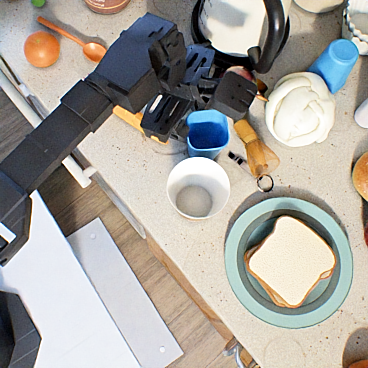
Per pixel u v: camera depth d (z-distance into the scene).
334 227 0.746
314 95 0.743
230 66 0.837
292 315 0.703
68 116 0.499
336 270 0.726
